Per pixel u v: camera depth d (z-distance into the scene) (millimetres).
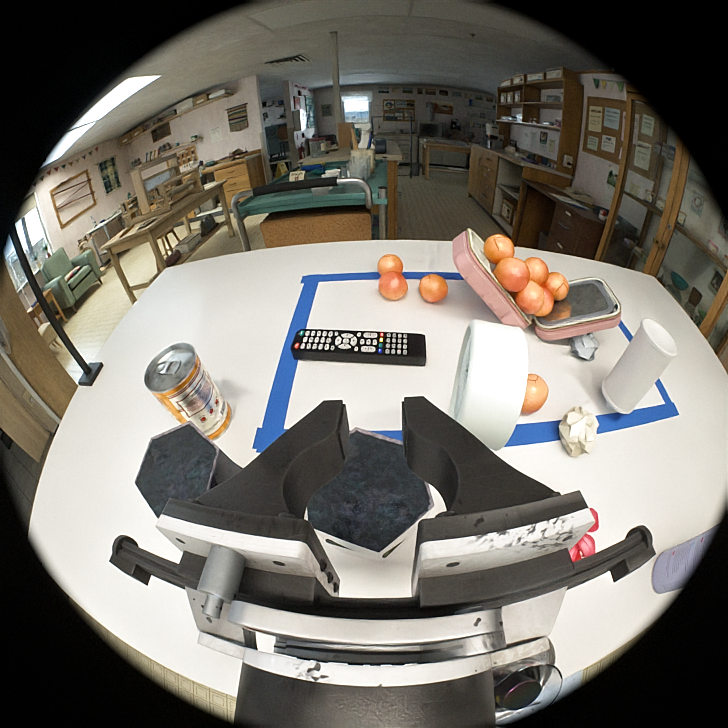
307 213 867
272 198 855
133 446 309
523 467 288
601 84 839
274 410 355
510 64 1821
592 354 378
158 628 147
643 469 251
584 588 174
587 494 250
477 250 408
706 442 239
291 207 777
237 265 644
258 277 589
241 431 334
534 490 67
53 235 1922
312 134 5317
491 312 477
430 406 111
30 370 883
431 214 3084
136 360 431
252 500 72
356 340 404
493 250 383
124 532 222
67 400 1257
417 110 5150
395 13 949
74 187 1999
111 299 2321
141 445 312
